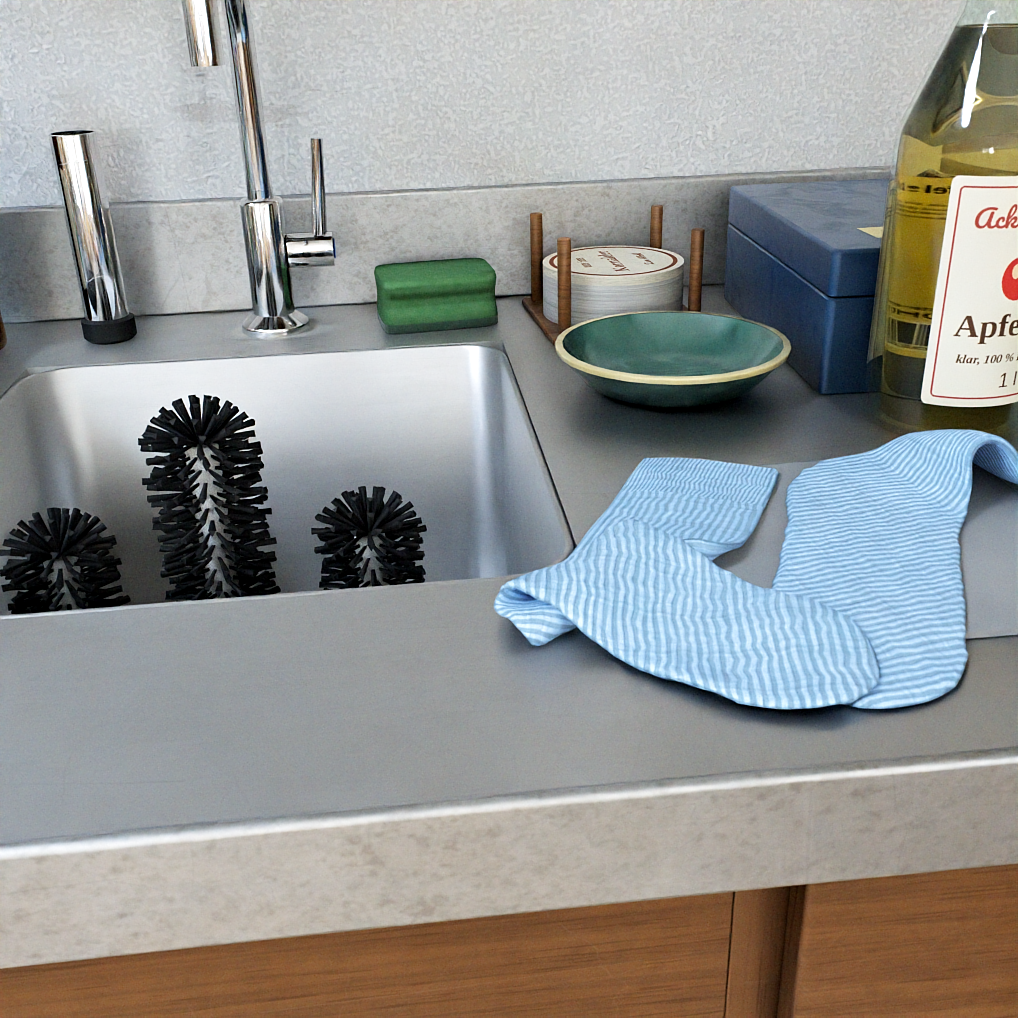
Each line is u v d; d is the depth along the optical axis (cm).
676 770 36.1
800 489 53.9
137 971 42.2
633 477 56.4
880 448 57.6
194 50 59.9
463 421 82.7
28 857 33.7
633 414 66.1
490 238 89.9
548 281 82.0
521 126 88.0
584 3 84.7
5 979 41.6
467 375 81.1
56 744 38.4
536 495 62.0
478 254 90.4
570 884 36.5
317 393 80.6
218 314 89.7
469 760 36.9
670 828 35.9
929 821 37.0
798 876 37.4
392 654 42.9
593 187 89.1
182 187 87.3
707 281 93.4
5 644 44.5
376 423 82.1
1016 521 50.9
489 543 86.6
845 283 65.0
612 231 90.7
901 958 43.4
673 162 90.5
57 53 82.4
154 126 85.2
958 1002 44.9
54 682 41.9
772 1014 47.0
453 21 84.3
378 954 43.1
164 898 34.9
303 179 88.0
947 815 37.0
